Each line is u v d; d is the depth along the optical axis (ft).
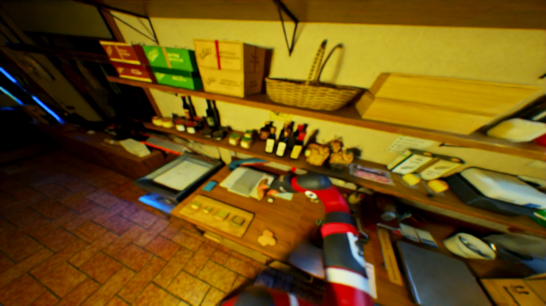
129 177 6.418
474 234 3.029
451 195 2.163
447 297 1.946
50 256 4.003
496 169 2.170
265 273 4.099
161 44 2.635
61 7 3.622
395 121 1.521
